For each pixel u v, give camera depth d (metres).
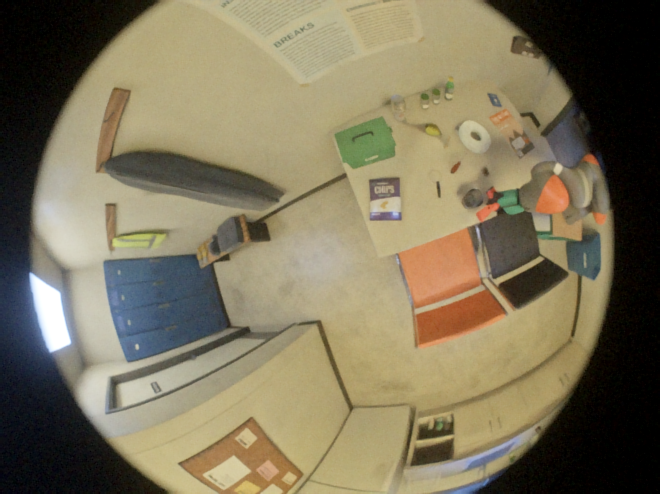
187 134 0.572
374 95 0.700
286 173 1.274
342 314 1.704
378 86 0.636
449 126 0.630
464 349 1.158
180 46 0.177
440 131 0.637
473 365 1.085
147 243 1.220
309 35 0.324
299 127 0.839
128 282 1.303
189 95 0.394
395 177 0.780
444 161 0.668
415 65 0.485
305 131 0.885
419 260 0.981
